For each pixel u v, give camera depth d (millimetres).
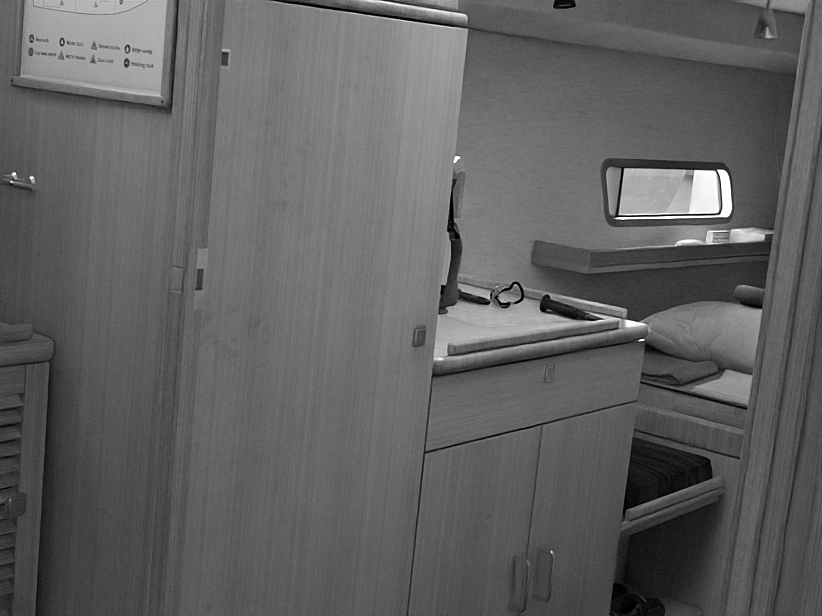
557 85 3707
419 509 2306
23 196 1954
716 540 3299
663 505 3017
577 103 3788
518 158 3585
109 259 1844
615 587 3292
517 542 2570
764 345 1253
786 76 4657
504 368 2427
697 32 3674
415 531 2313
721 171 4394
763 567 1265
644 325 2792
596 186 3849
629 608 3248
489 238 3483
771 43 3975
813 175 1212
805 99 1208
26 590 1946
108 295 1851
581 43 3672
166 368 1769
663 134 4132
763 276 4565
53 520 1964
